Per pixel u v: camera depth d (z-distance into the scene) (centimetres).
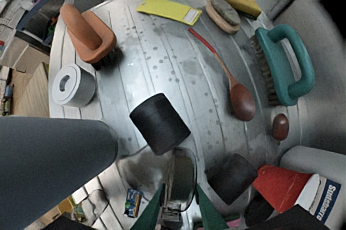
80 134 9.5
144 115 11.9
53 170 5.5
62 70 13.6
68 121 9.4
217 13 12.9
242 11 12.1
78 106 17.0
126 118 17.3
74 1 17.6
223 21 12.9
